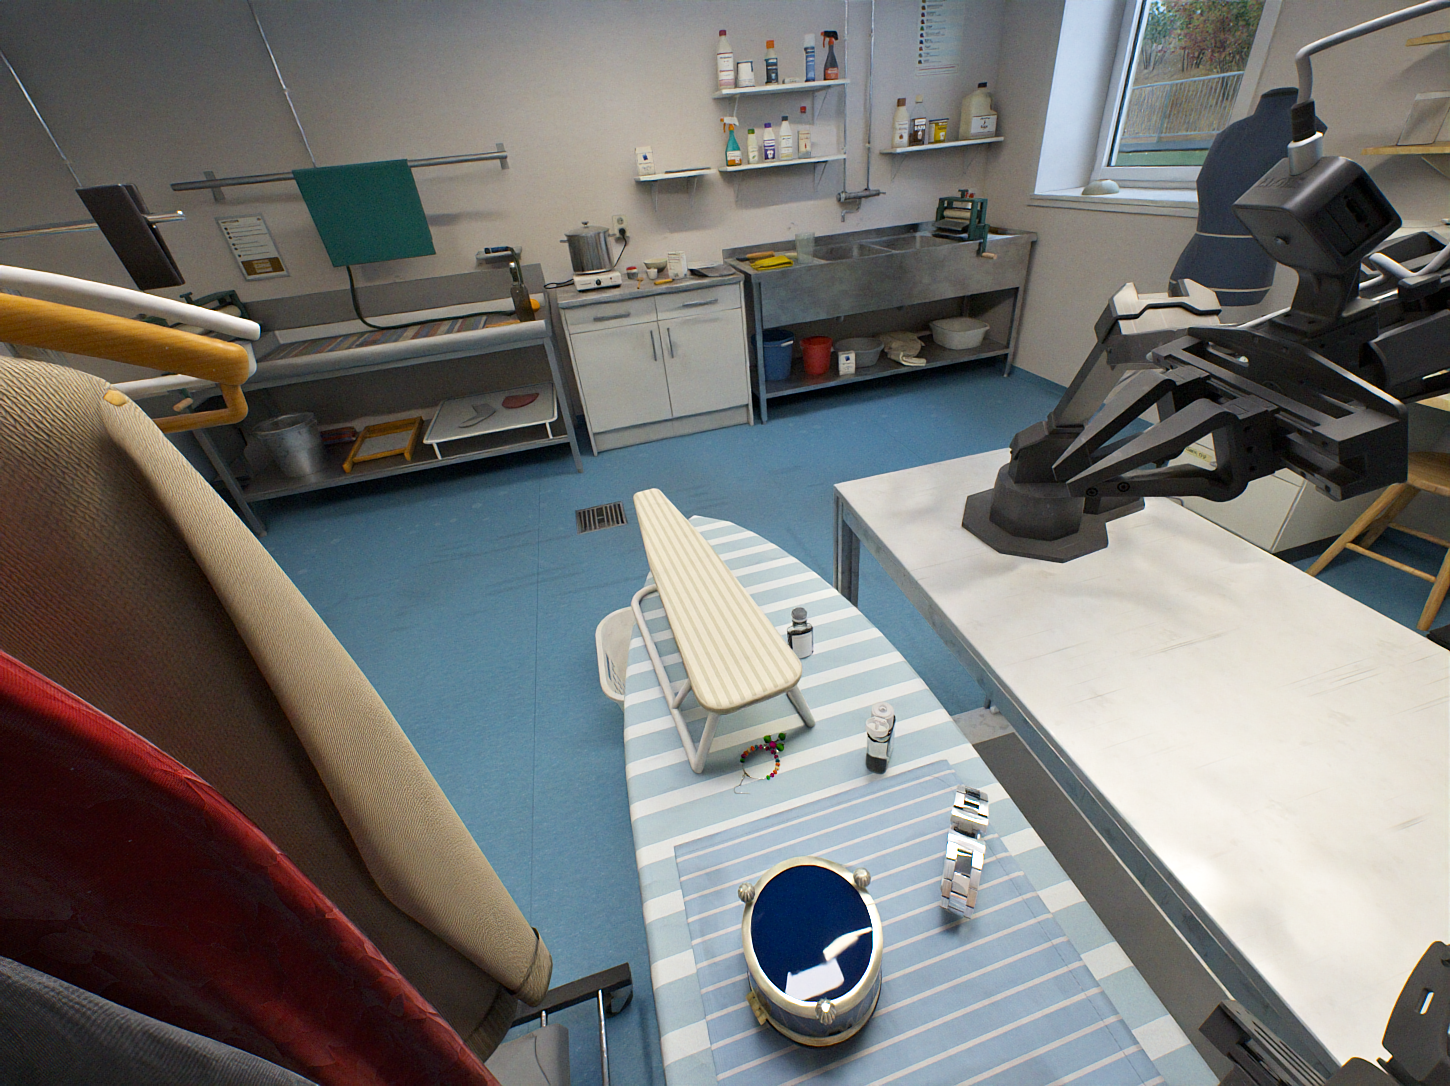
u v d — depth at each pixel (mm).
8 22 2453
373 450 3213
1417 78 1896
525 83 3001
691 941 504
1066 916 497
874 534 955
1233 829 516
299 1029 322
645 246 3527
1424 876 473
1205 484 307
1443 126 1864
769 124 3259
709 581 734
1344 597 738
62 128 2645
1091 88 3272
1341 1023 403
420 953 440
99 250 2880
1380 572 2077
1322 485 271
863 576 2315
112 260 2912
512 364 3656
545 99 3055
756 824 586
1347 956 434
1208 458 2221
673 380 3384
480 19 2837
